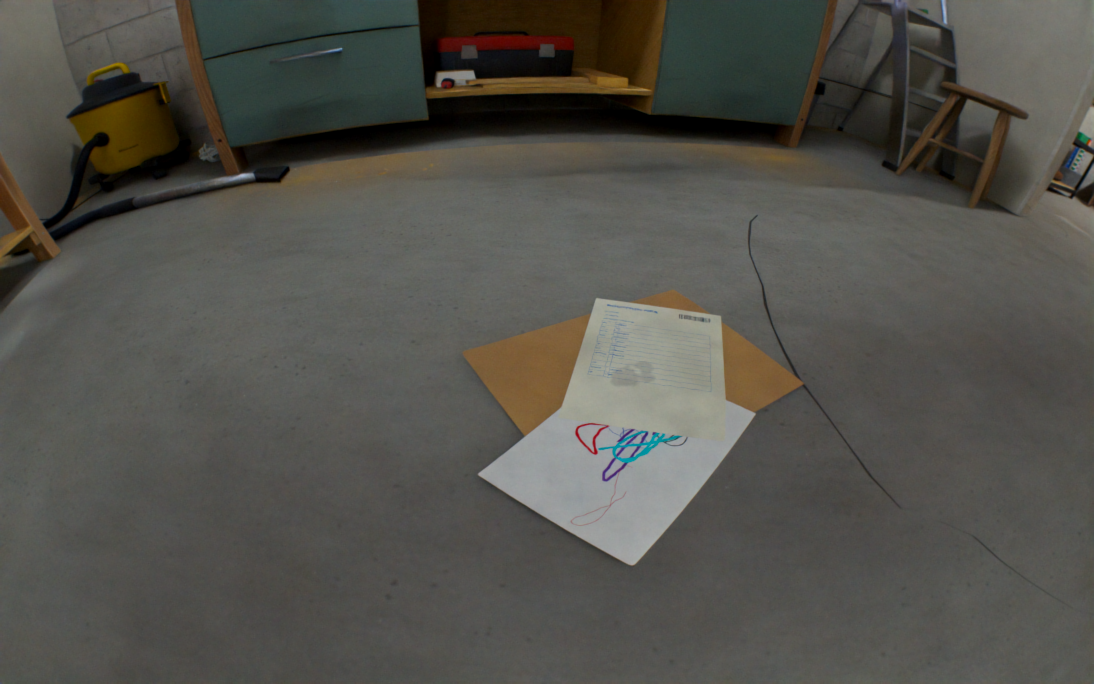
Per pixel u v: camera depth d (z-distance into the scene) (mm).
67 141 892
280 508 304
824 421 385
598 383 419
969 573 232
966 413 381
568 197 780
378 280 559
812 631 222
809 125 1727
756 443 368
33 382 380
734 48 928
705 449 360
